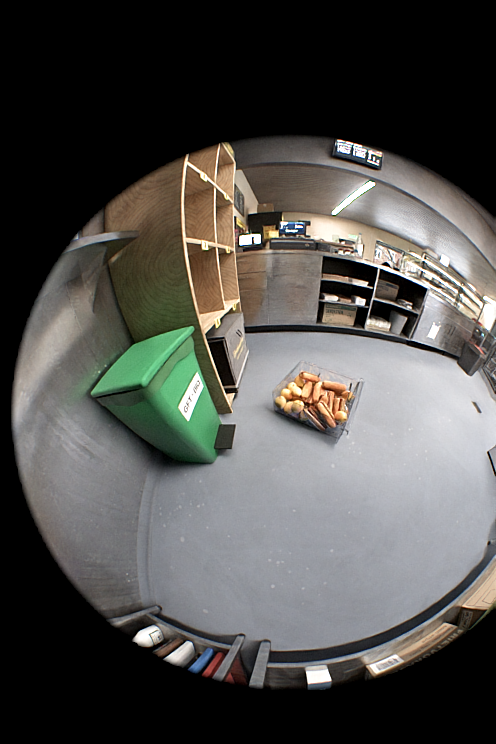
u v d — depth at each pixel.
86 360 0.197
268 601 0.307
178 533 0.451
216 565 0.393
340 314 1.510
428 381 1.210
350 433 0.831
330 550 0.468
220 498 0.593
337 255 0.913
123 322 0.335
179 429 0.428
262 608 0.278
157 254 0.199
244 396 0.984
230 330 0.695
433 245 1.570
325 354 1.335
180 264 0.265
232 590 0.324
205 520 0.519
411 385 1.138
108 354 0.302
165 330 0.444
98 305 0.170
